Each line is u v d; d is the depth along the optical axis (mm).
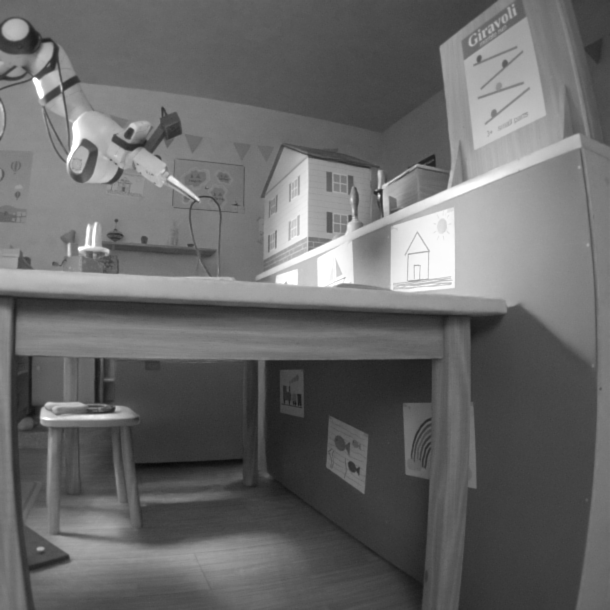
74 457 1413
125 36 2960
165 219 3738
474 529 724
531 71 738
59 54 1040
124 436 1199
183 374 1873
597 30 2257
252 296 528
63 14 2618
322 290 562
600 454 534
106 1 2555
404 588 873
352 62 3385
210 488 1590
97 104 3571
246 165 4043
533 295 651
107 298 493
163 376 1842
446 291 839
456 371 682
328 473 1247
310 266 1421
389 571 957
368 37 3053
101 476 1645
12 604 426
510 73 786
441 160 3735
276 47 3201
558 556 559
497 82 820
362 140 4530
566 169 593
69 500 1339
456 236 817
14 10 2477
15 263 2410
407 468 918
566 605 528
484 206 751
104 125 1059
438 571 656
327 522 1280
